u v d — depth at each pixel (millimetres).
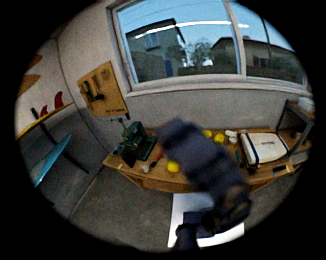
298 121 436
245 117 680
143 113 945
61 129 969
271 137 459
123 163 677
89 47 608
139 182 1033
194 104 756
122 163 678
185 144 122
